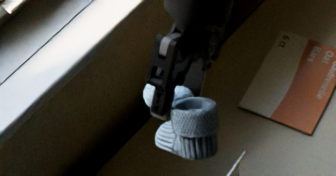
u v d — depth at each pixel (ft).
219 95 4.735
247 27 4.981
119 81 4.505
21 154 4.142
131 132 4.907
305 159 4.434
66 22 3.869
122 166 4.557
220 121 4.637
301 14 4.984
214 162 4.497
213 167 4.480
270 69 4.763
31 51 3.799
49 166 4.402
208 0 3.252
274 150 4.489
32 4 3.958
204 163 4.501
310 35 4.888
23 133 4.063
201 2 3.256
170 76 3.295
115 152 4.617
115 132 4.759
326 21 4.930
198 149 3.373
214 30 3.586
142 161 4.558
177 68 3.356
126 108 4.715
